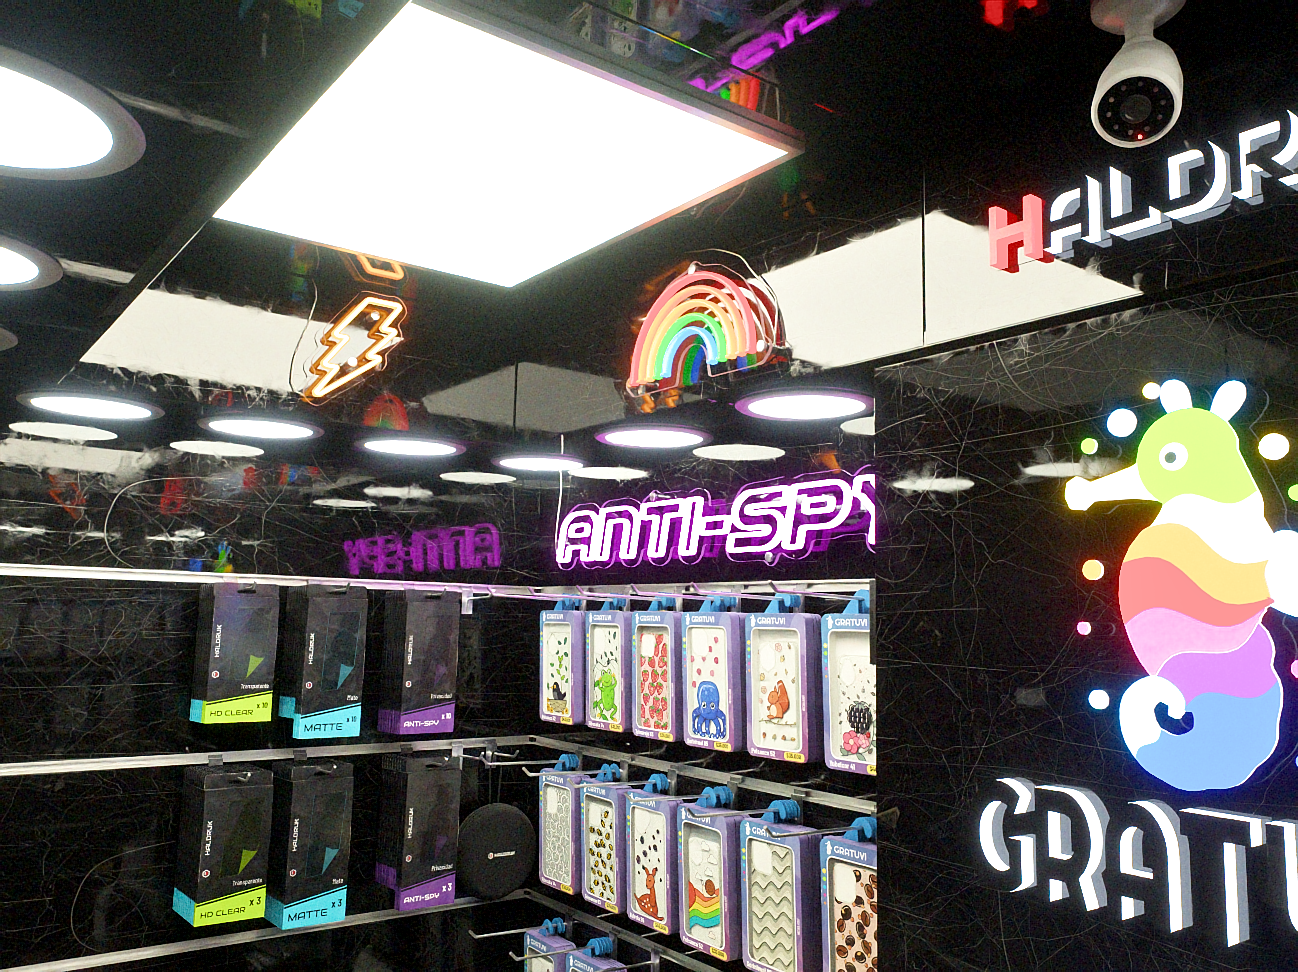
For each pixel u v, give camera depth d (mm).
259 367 1525
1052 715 936
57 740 1552
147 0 502
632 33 906
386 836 1794
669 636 1634
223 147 659
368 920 1810
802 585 1492
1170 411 853
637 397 1493
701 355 1385
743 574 1589
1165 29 882
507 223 1319
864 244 1170
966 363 1045
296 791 1640
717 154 1112
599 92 987
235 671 1621
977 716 997
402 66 948
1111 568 899
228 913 1548
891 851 1064
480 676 1978
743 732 1506
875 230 1159
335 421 1588
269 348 1536
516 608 2037
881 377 1132
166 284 1457
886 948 1058
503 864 1909
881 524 1113
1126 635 888
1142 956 853
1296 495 773
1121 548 899
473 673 1970
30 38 538
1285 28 831
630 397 1507
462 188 1215
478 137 1085
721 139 1077
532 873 1986
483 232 1352
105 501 1618
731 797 1542
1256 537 792
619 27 897
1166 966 837
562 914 1894
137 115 619
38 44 544
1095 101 804
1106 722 895
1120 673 889
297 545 1791
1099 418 926
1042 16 867
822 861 1351
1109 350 924
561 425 1652
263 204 1276
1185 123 889
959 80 971
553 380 1684
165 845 1628
